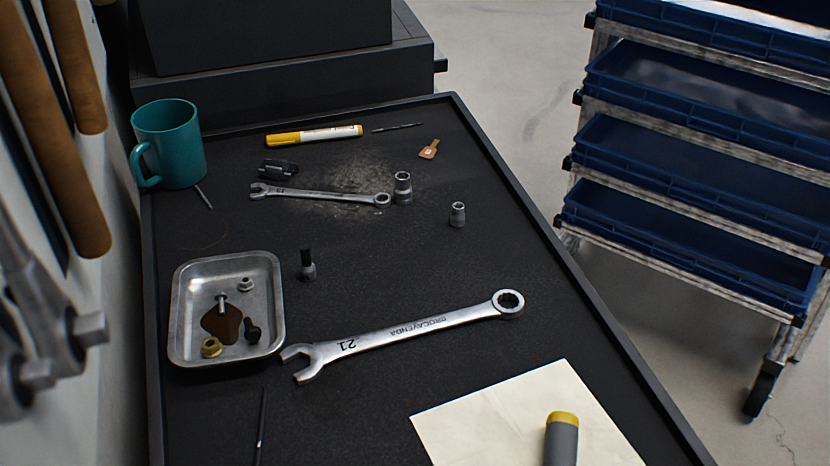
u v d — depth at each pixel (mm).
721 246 1787
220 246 845
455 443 644
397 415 667
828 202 1624
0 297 361
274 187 922
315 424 660
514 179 924
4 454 326
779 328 1721
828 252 1500
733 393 1808
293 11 1043
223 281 786
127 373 781
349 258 828
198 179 932
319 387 691
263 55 1072
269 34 1054
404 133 1025
